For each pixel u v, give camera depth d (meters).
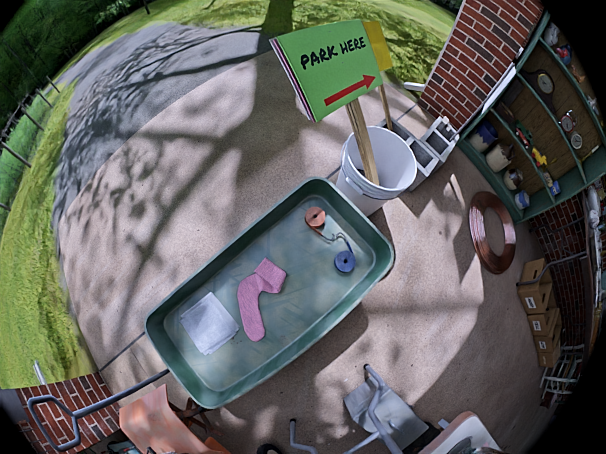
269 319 0.636
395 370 0.720
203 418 0.547
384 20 2.285
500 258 0.781
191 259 0.960
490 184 0.991
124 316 0.865
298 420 0.669
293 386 0.739
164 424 0.409
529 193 0.774
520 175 0.728
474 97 0.768
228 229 1.000
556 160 0.367
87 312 0.866
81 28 6.929
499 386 0.494
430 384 0.656
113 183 1.174
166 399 0.470
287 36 0.394
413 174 0.651
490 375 0.564
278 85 1.351
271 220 0.706
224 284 0.680
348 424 0.637
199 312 0.634
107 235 1.039
